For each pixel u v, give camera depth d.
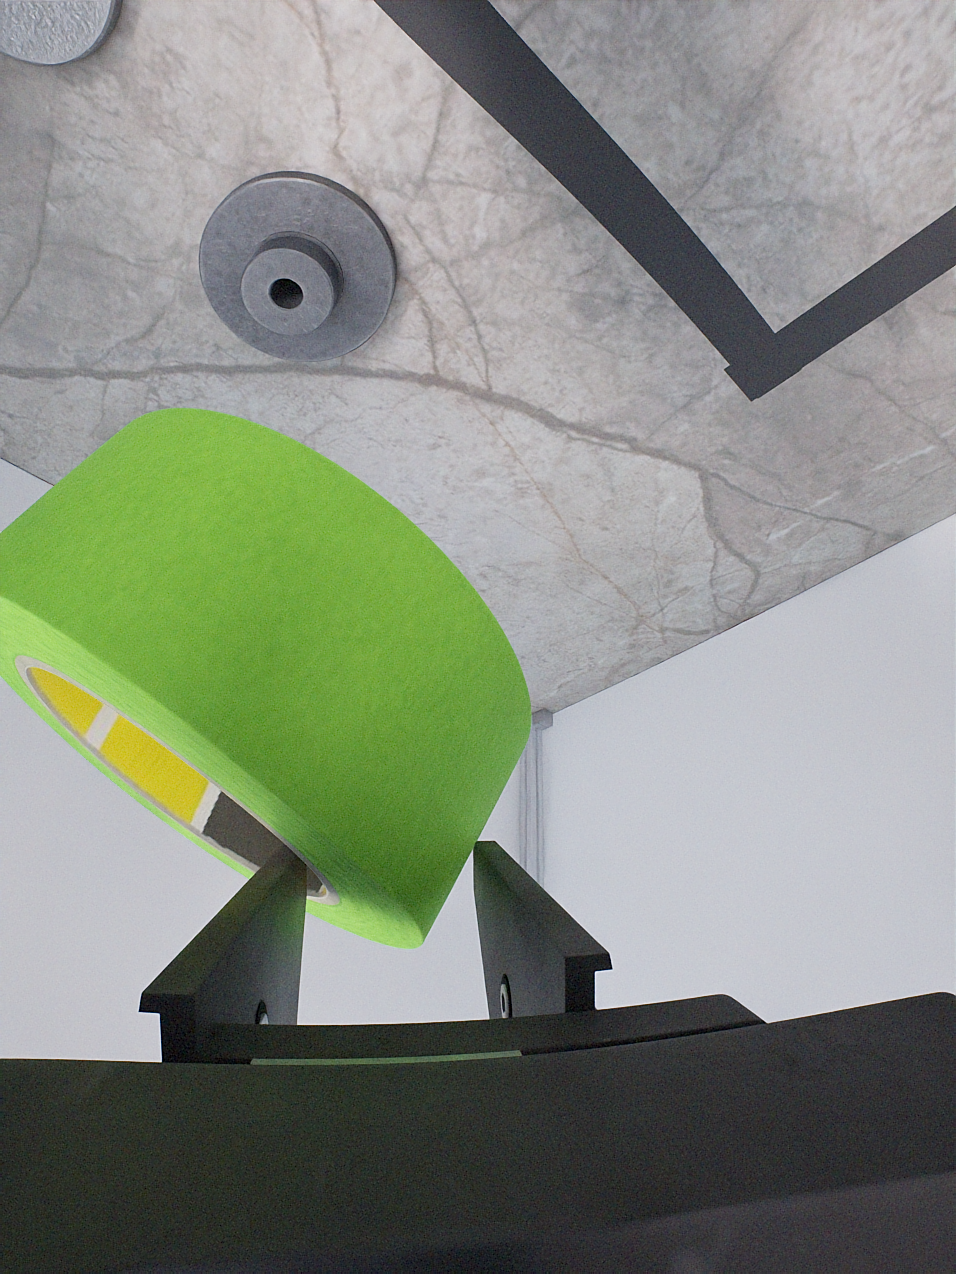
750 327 0.402
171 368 0.445
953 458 0.470
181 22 0.278
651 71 0.289
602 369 0.438
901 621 0.521
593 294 0.393
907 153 0.307
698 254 0.366
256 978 0.075
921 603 0.512
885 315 0.383
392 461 0.513
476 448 0.499
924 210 0.329
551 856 0.722
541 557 0.595
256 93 0.302
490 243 0.370
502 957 0.095
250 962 0.072
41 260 0.374
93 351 0.431
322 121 0.314
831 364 0.417
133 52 0.287
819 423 0.458
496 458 0.506
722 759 0.609
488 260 0.379
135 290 0.394
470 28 0.278
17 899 0.394
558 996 0.063
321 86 0.300
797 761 0.548
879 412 0.444
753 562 0.585
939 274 0.357
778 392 0.440
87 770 0.465
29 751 0.441
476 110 0.309
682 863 0.593
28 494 0.518
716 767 0.610
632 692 0.735
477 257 0.378
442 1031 0.056
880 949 0.428
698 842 0.590
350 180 0.341
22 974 0.377
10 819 0.413
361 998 0.533
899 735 0.485
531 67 0.291
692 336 0.412
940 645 0.486
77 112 0.308
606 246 0.367
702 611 0.646
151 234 0.364
